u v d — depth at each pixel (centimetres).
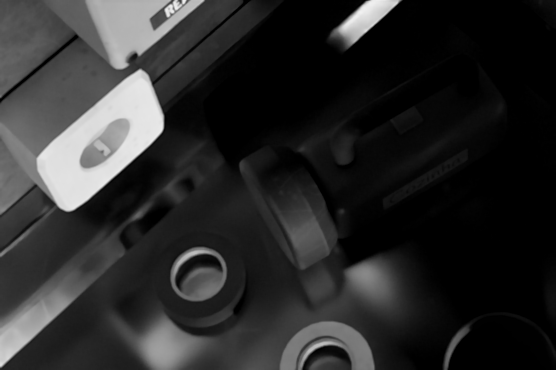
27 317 101.6
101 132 92.9
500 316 93.2
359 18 113.6
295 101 111.1
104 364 101.1
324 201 99.4
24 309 101.3
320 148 101.9
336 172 101.0
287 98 110.9
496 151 109.1
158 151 102.4
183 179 106.9
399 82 111.9
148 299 103.4
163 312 102.9
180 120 102.1
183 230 105.9
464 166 106.9
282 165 99.2
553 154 109.1
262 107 109.8
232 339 102.0
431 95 100.1
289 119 110.3
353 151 100.0
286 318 102.8
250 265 104.7
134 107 90.4
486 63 112.8
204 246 103.3
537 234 106.0
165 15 81.2
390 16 114.7
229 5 102.4
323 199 99.3
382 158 101.6
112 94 87.7
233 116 108.2
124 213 104.2
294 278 104.2
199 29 101.2
